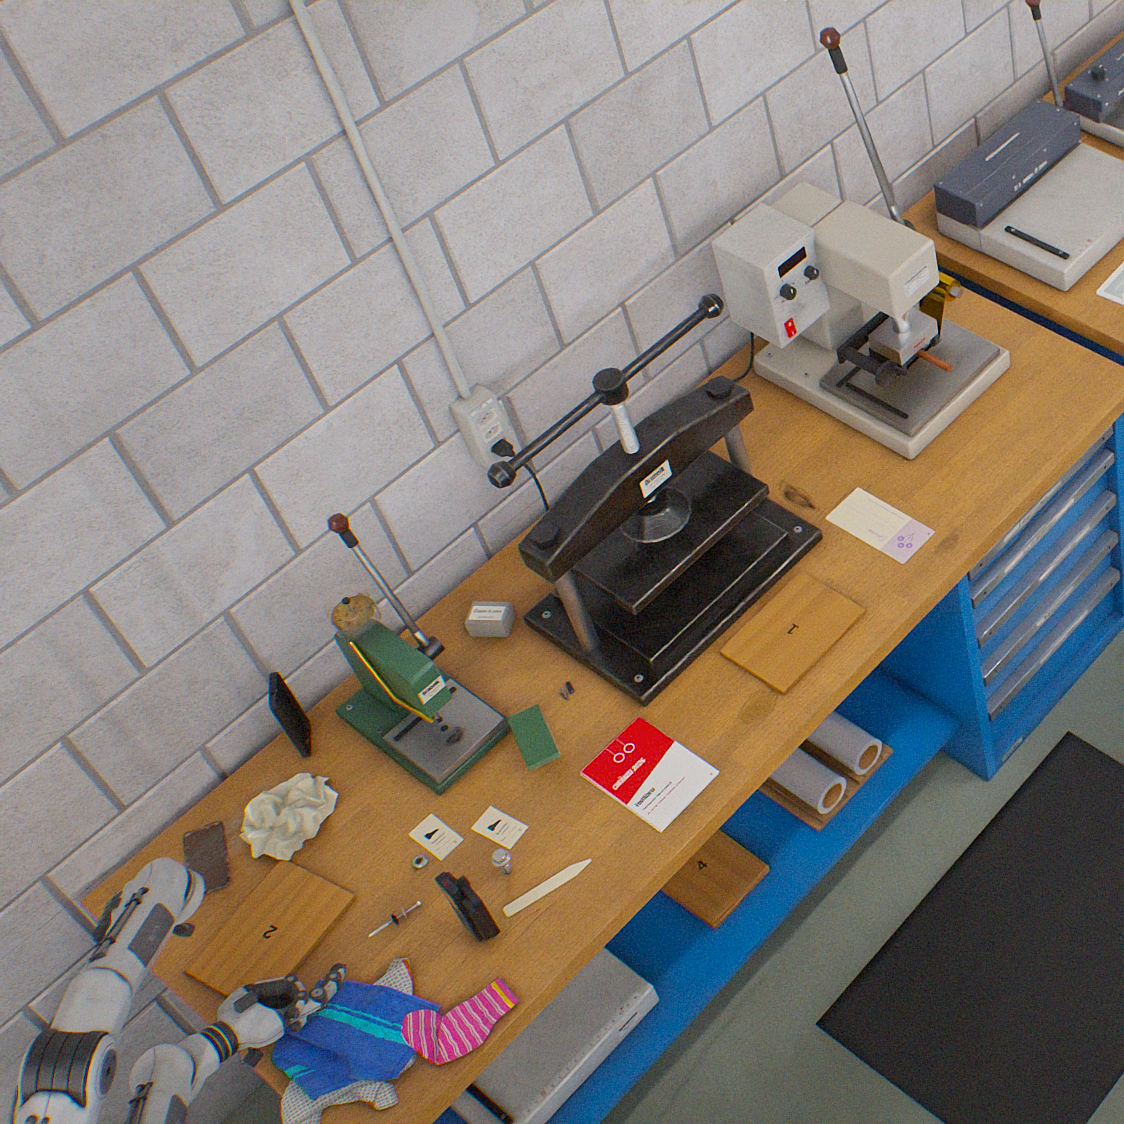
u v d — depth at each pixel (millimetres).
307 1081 2826
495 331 3372
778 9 3639
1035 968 3844
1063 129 4213
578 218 3426
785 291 3571
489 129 3161
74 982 2422
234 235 2823
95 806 3072
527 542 3147
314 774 3250
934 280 3640
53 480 2743
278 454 3078
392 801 3205
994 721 4120
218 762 3267
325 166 2907
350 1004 2914
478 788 3216
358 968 2986
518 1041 3488
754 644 3395
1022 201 4161
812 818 3870
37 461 2708
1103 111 4350
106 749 3041
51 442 2714
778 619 3433
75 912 3143
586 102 3325
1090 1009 3776
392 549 3392
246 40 2705
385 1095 2832
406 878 3098
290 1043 2876
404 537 3405
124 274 2703
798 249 3571
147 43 2572
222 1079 3628
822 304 3717
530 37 3142
